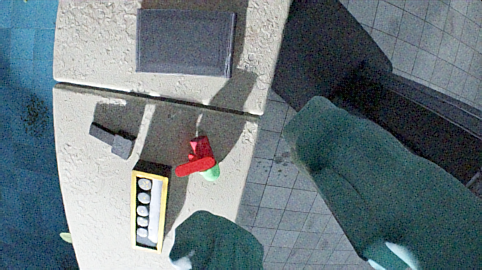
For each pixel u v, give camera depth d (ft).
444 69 3.761
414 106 1.840
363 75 2.788
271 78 1.032
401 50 3.649
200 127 1.099
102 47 0.949
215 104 1.065
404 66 3.753
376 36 3.570
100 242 1.360
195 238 0.219
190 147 1.133
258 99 1.058
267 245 5.117
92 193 1.220
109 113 1.060
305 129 0.185
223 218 0.252
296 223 4.907
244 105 1.067
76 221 1.298
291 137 0.201
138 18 0.885
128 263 1.430
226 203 1.255
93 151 1.128
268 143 4.217
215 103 1.062
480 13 3.304
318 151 0.177
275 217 4.824
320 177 0.174
